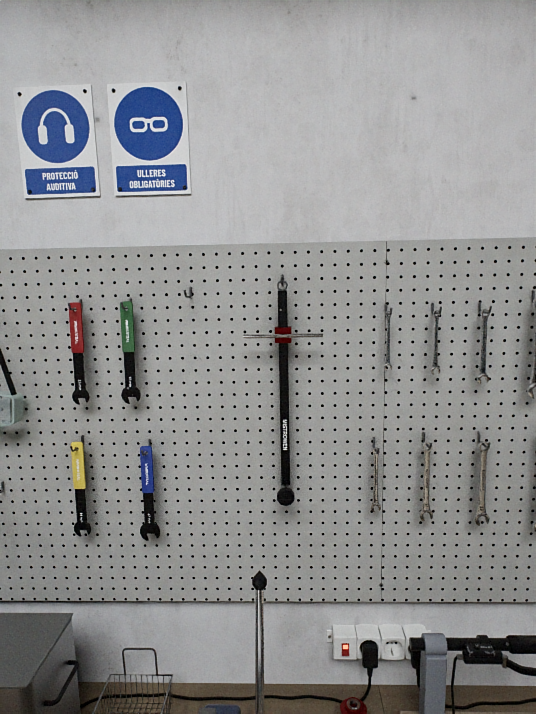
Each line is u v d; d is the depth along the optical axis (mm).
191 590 1070
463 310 955
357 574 1051
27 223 979
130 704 1066
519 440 993
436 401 985
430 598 1055
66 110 938
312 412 997
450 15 895
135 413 1010
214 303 969
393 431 998
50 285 973
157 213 968
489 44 900
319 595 1062
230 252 952
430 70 910
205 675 1130
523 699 1067
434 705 942
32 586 1081
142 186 956
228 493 1031
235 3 903
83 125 942
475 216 949
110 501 1043
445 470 1008
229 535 1046
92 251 960
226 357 985
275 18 905
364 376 982
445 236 957
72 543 1061
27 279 973
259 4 902
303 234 965
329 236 964
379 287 953
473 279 945
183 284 965
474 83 912
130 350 952
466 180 939
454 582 1047
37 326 987
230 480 1027
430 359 972
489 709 1045
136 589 1074
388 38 904
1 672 822
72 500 1045
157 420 1011
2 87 940
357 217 957
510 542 1028
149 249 956
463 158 933
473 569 1041
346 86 920
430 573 1045
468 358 970
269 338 976
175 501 1038
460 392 981
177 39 916
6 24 922
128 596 1077
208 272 959
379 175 943
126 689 1115
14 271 971
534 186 937
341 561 1048
